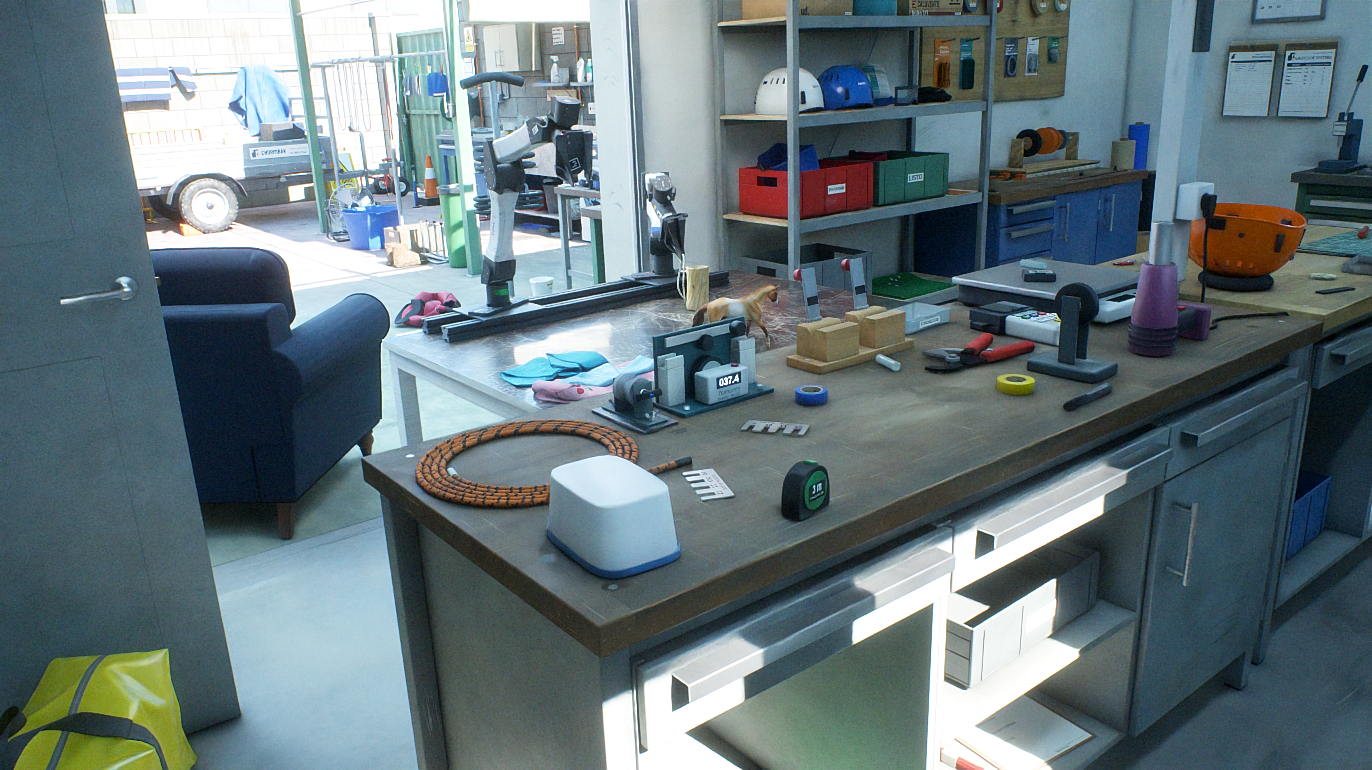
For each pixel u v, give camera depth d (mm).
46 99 1910
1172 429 1791
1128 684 1950
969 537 1467
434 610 1617
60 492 2071
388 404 4689
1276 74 4803
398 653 2652
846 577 1315
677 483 1410
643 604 1095
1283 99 4775
